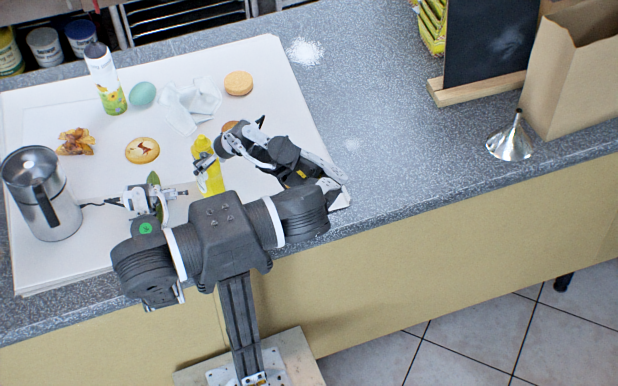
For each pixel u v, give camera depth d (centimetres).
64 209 173.3
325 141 197.4
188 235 137.5
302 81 211.8
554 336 257.7
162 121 202.7
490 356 253.7
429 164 191.3
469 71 202.6
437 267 214.9
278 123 201.0
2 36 330.9
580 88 183.0
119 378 199.0
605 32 193.3
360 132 199.0
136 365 197.2
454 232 203.7
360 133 198.7
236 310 157.8
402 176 189.1
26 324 166.5
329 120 202.1
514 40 200.2
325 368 252.7
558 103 184.1
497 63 203.5
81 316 168.6
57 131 201.5
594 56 175.7
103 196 187.2
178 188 188.1
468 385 247.6
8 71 341.2
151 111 205.2
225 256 137.9
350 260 195.9
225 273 141.8
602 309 263.6
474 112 202.1
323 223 143.4
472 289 232.9
